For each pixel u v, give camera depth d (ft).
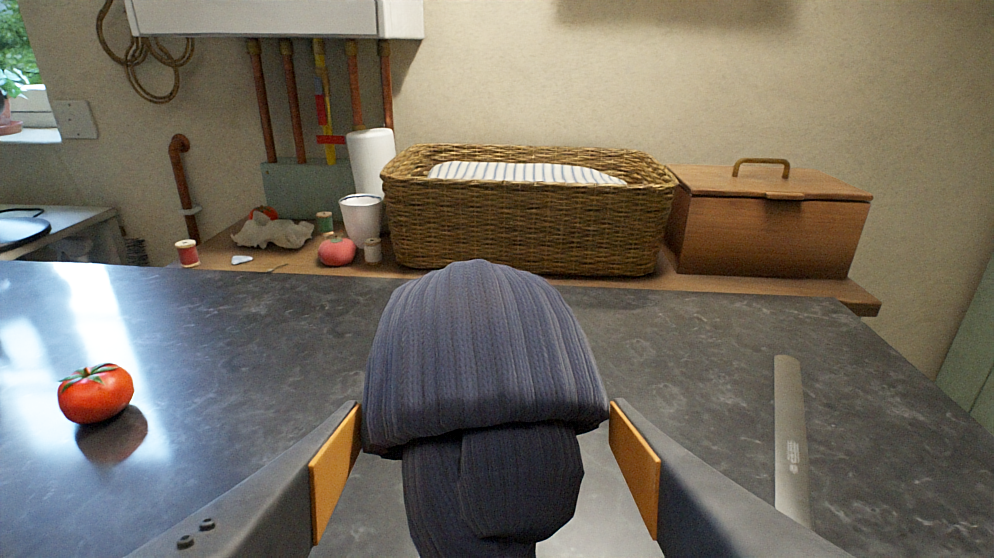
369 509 1.194
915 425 1.488
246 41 3.163
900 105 3.343
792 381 1.649
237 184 3.809
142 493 1.217
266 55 3.412
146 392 1.568
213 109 3.581
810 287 2.769
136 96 3.567
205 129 3.644
